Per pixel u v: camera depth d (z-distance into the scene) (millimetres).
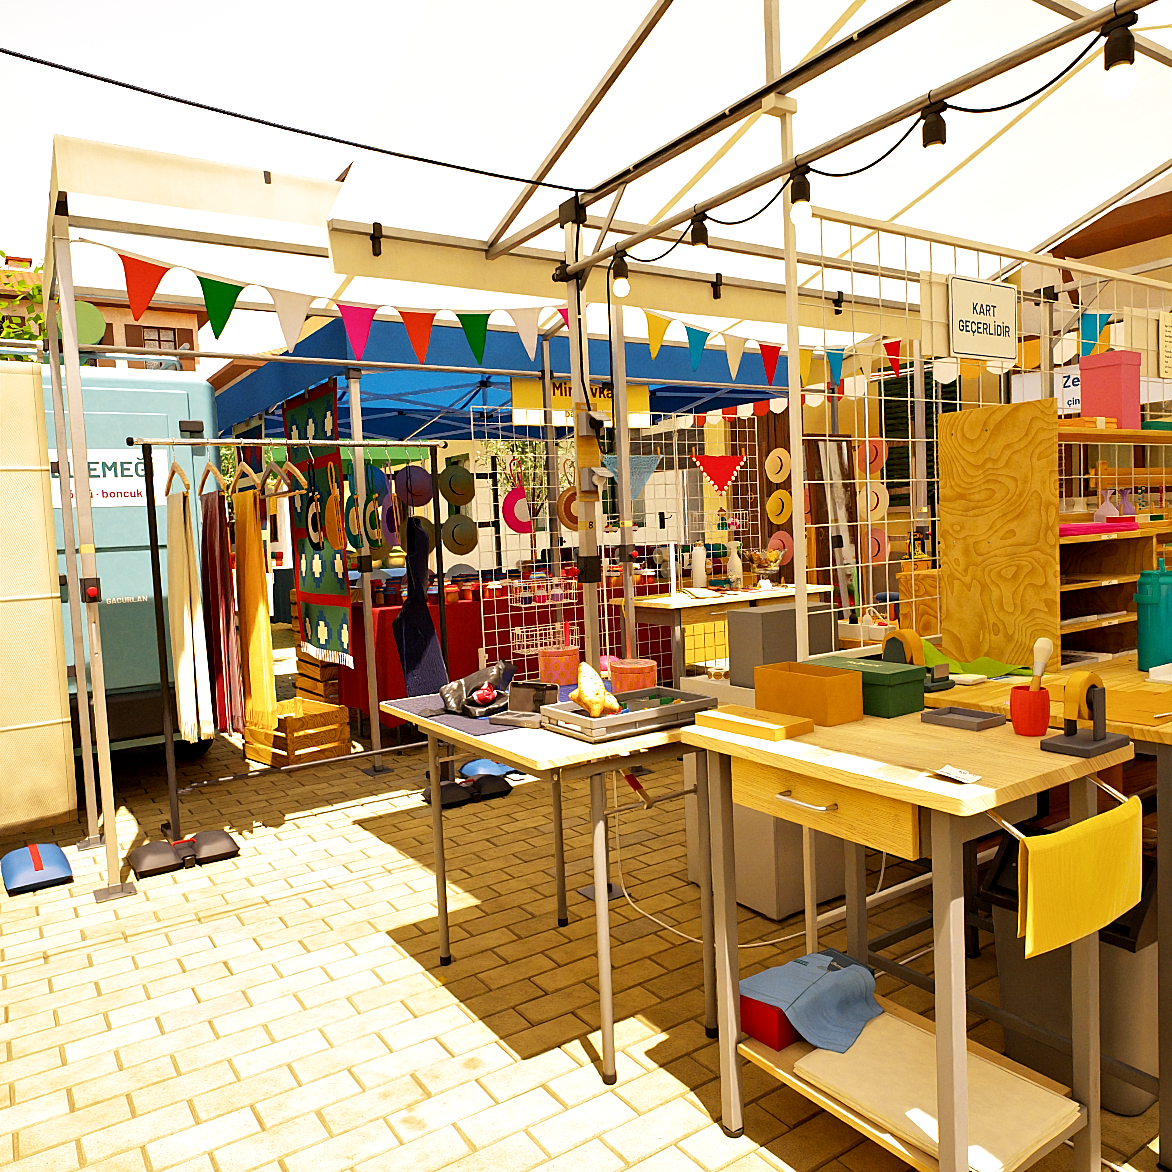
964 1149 1283
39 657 3393
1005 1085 1480
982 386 8059
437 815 2370
